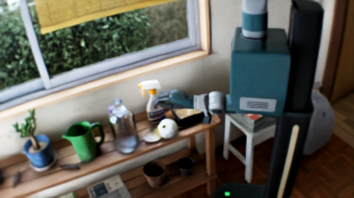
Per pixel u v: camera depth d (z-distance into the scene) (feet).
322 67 6.389
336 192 5.178
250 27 2.453
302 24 2.242
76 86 4.302
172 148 5.763
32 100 4.070
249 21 2.426
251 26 2.443
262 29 2.453
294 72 2.517
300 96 2.633
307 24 2.229
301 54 2.394
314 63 2.420
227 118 5.632
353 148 6.119
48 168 3.815
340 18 5.642
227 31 4.959
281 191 3.397
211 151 4.778
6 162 3.959
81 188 5.059
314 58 2.389
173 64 4.695
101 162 3.890
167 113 4.742
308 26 2.236
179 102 3.482
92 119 4.592
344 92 7.744
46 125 4.248
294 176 3.229
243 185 4.704
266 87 2.447
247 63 2.361
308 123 2.765
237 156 5.778
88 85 4.292
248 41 2.492
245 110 2.723
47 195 4.902
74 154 4.059
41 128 4.230
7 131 3.963
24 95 4.120
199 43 4.998
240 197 4.502
